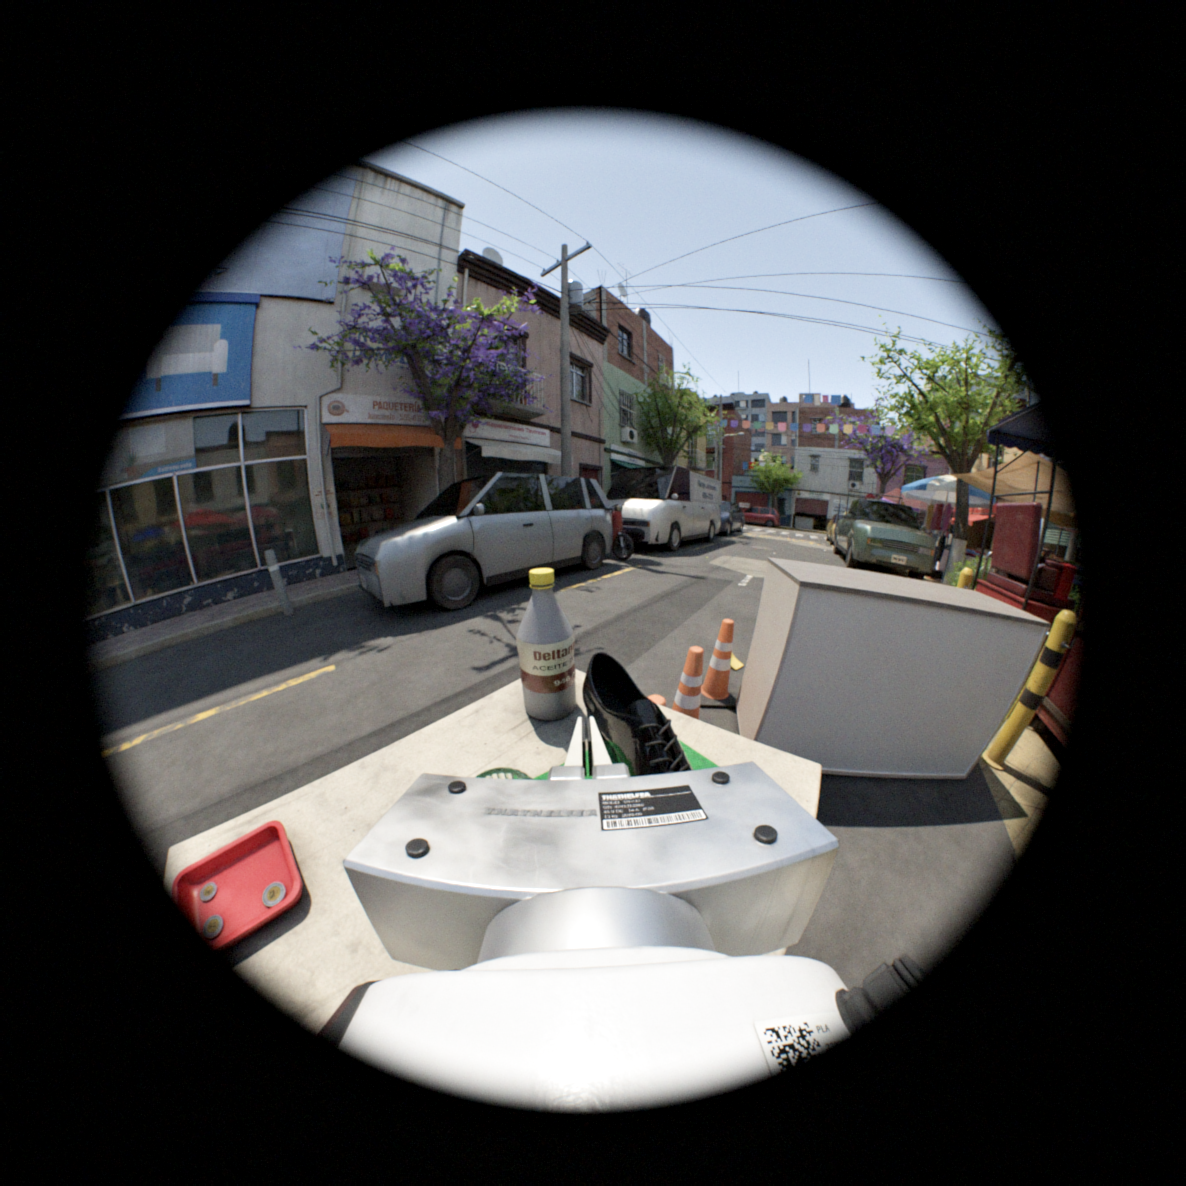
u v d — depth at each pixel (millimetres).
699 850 56
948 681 663
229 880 120
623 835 64
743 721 1224
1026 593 766
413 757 328
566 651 382
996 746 668
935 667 677
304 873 161
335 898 151
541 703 395
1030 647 472
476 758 337
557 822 70
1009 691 542
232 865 133
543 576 360
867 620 748
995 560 1101
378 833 58
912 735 766
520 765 331
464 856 55
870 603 730
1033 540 721
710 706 1470
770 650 1019
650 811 73
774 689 929
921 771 777
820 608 801
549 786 88
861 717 838
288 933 108
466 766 324
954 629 618
